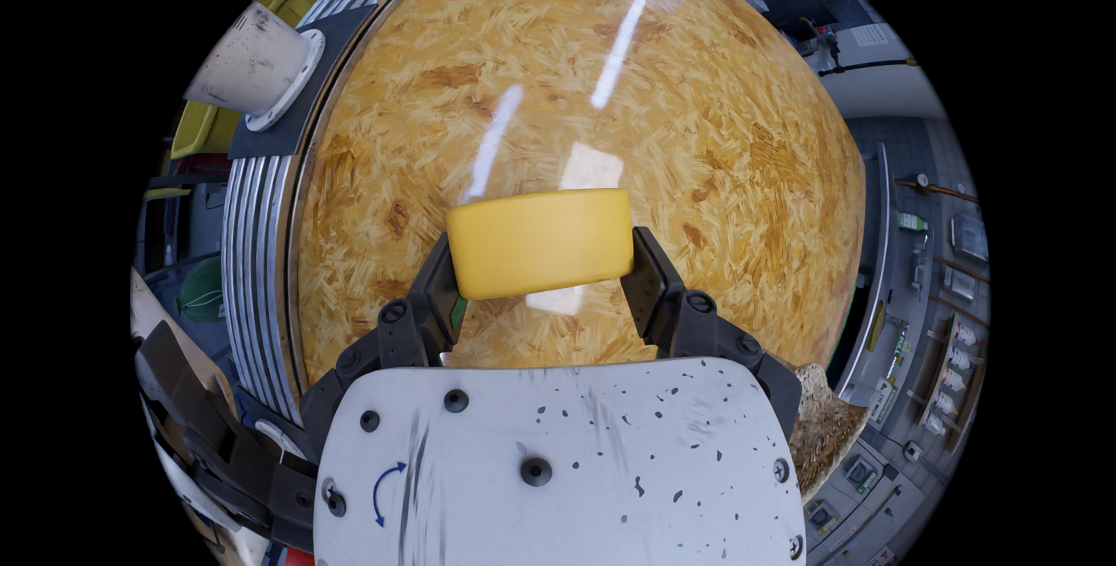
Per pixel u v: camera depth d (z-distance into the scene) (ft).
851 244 1.090
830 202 0.911
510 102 0.570
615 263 0.283
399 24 0.365
